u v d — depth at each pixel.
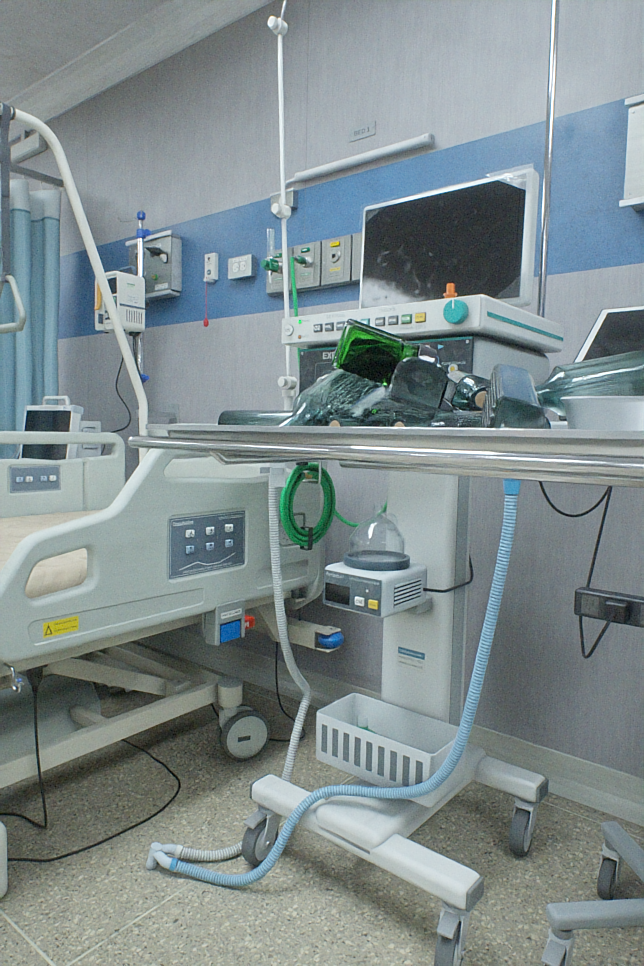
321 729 1.459
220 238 2.575
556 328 1.404
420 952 1.235
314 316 1.363
